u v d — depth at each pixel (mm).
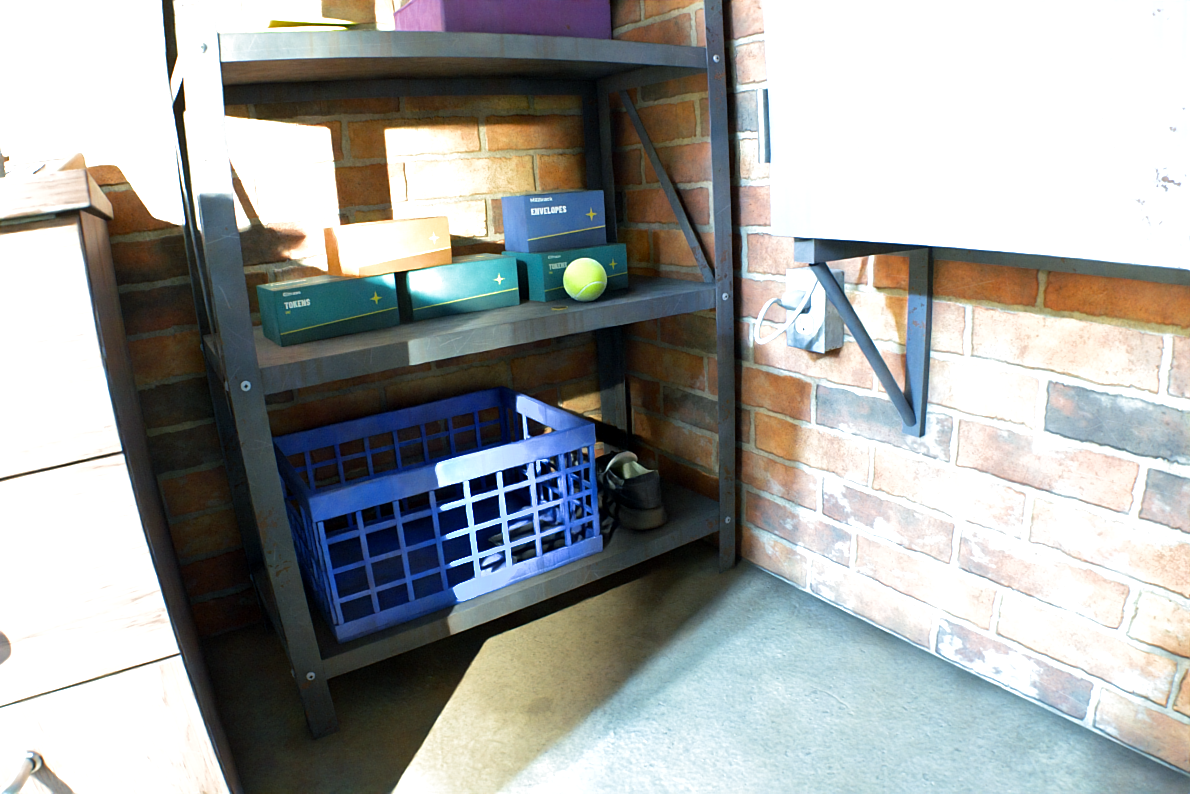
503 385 1431
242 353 807
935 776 811
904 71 626
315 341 965
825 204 738
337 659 946
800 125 741
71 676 482
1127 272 717
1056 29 503
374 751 924
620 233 1494
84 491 470
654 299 1132
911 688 976
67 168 813
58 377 449
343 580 1126
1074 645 847
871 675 1016
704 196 1270
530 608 1263
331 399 1244
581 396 1540
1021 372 857
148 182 1010
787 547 1273
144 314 1045
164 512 1023
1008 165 567
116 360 607
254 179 1100
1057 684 874
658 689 1031
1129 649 784
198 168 740
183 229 1034
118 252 1006
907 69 623
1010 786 775
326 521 1278
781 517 1272
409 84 1196
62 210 421
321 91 1117
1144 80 459
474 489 1438
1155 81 453
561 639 1168
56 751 481
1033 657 901
